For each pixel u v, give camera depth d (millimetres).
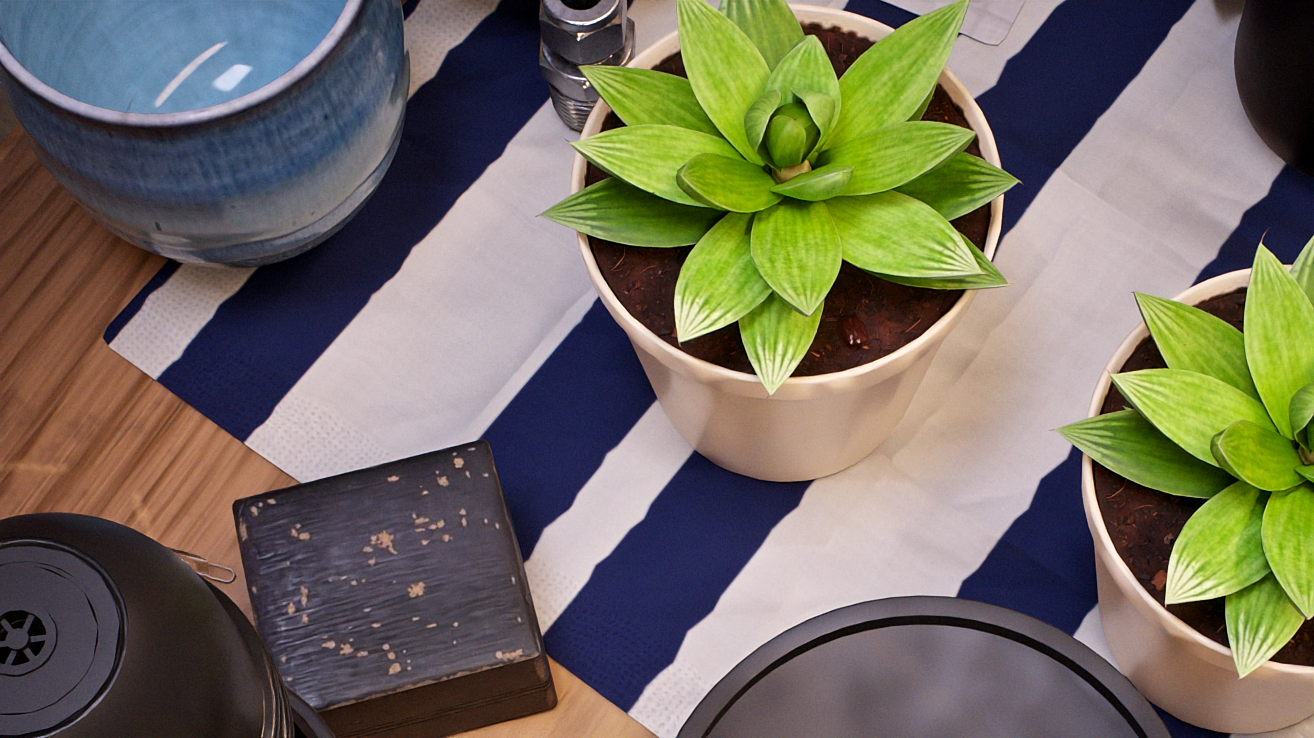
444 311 582
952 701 403
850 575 562
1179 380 468
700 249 484
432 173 594
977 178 489
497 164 595
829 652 405
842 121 491
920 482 570
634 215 494
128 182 516
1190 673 506
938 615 403
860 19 516
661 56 516
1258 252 463
